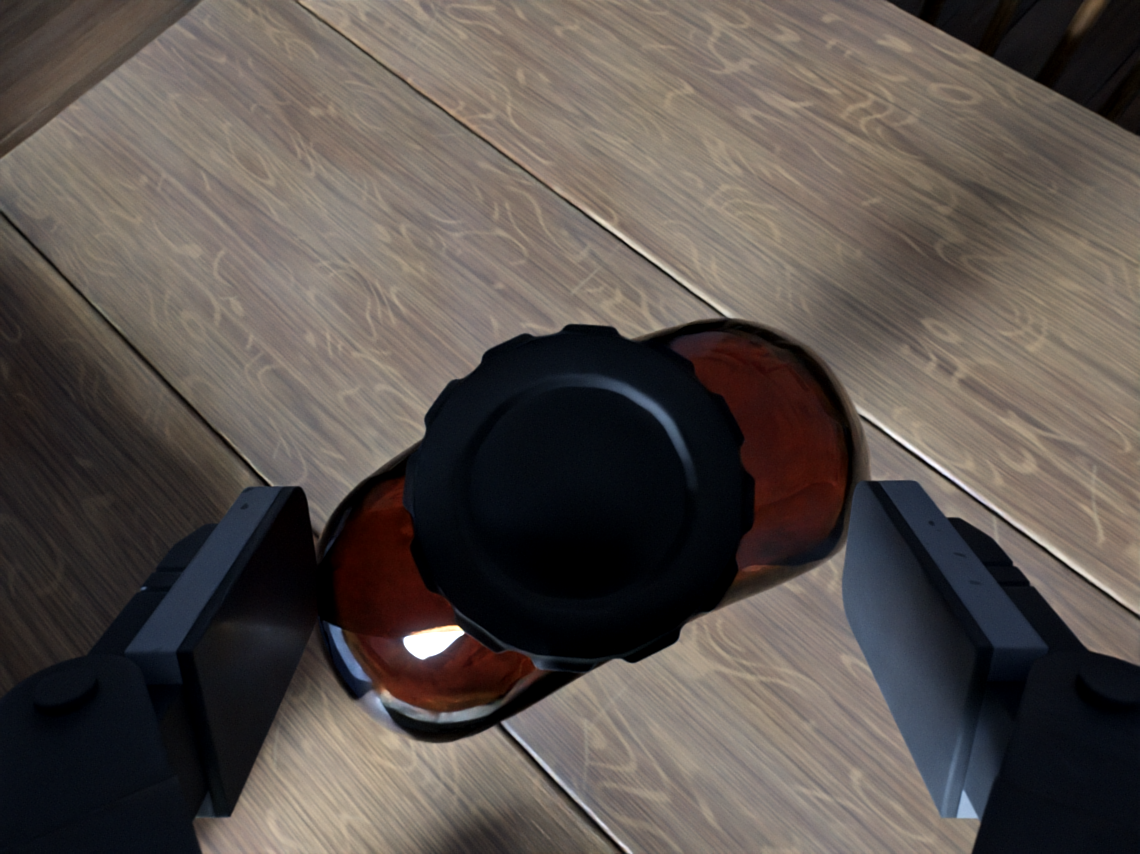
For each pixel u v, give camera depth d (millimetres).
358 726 349
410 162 449
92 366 423
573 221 427
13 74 1538
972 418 371
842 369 384
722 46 457
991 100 428
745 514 76
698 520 75
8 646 375
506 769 337
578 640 74
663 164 434
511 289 416
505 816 331
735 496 76
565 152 442
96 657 82
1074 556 346
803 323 394
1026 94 428
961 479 362
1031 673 77
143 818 59
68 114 484
